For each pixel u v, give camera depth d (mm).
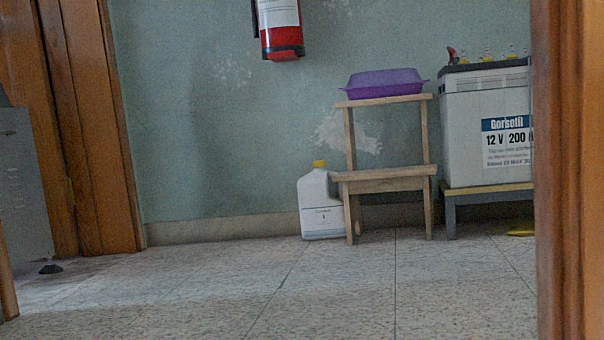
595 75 686
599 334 749
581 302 748
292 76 2819
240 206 2960
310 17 2761
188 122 2889
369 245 2561
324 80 2815
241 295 1965
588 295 739
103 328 1751
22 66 2702
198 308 1863
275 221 2955
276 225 2959
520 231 2461
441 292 1796
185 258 2648
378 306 1717
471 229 2699
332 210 2751
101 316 1875
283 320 1671
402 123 2836
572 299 755
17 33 2673
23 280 2506
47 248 2570
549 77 740
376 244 2570
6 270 1912
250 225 2966
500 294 1723
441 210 2865
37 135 2762
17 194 2451
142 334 1664
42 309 2023
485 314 1567
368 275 2071
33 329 1805
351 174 2519
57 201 2820
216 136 2896
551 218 776
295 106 2846
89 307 1992
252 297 1929
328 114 2846
